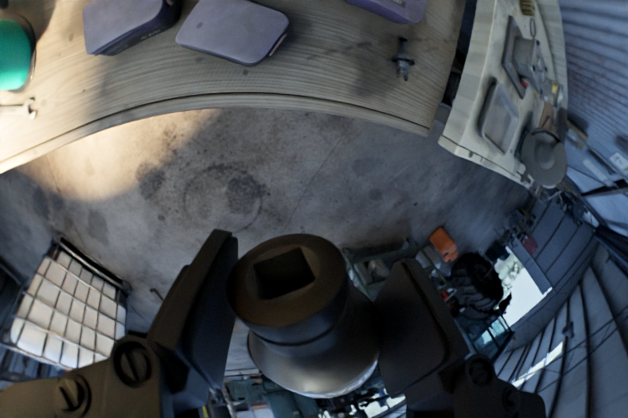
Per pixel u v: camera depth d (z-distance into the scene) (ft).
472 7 1.048
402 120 1.116
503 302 12.577
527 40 0.372
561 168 0.799
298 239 0.177
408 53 0.799
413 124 1.160
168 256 4.468
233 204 4.415
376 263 6.828
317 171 4.721
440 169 6.327
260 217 4.960
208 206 4.161
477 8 0.438
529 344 16.882
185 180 3.522
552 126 1.679
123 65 0.293
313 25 0.590
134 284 4.402
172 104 0.593
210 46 0.386
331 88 0.855
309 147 4.240
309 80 0.793
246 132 3.494
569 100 1.110
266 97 0.781
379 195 6.028
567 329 4.822
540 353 10.378
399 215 7.097
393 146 5.003
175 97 0.581
